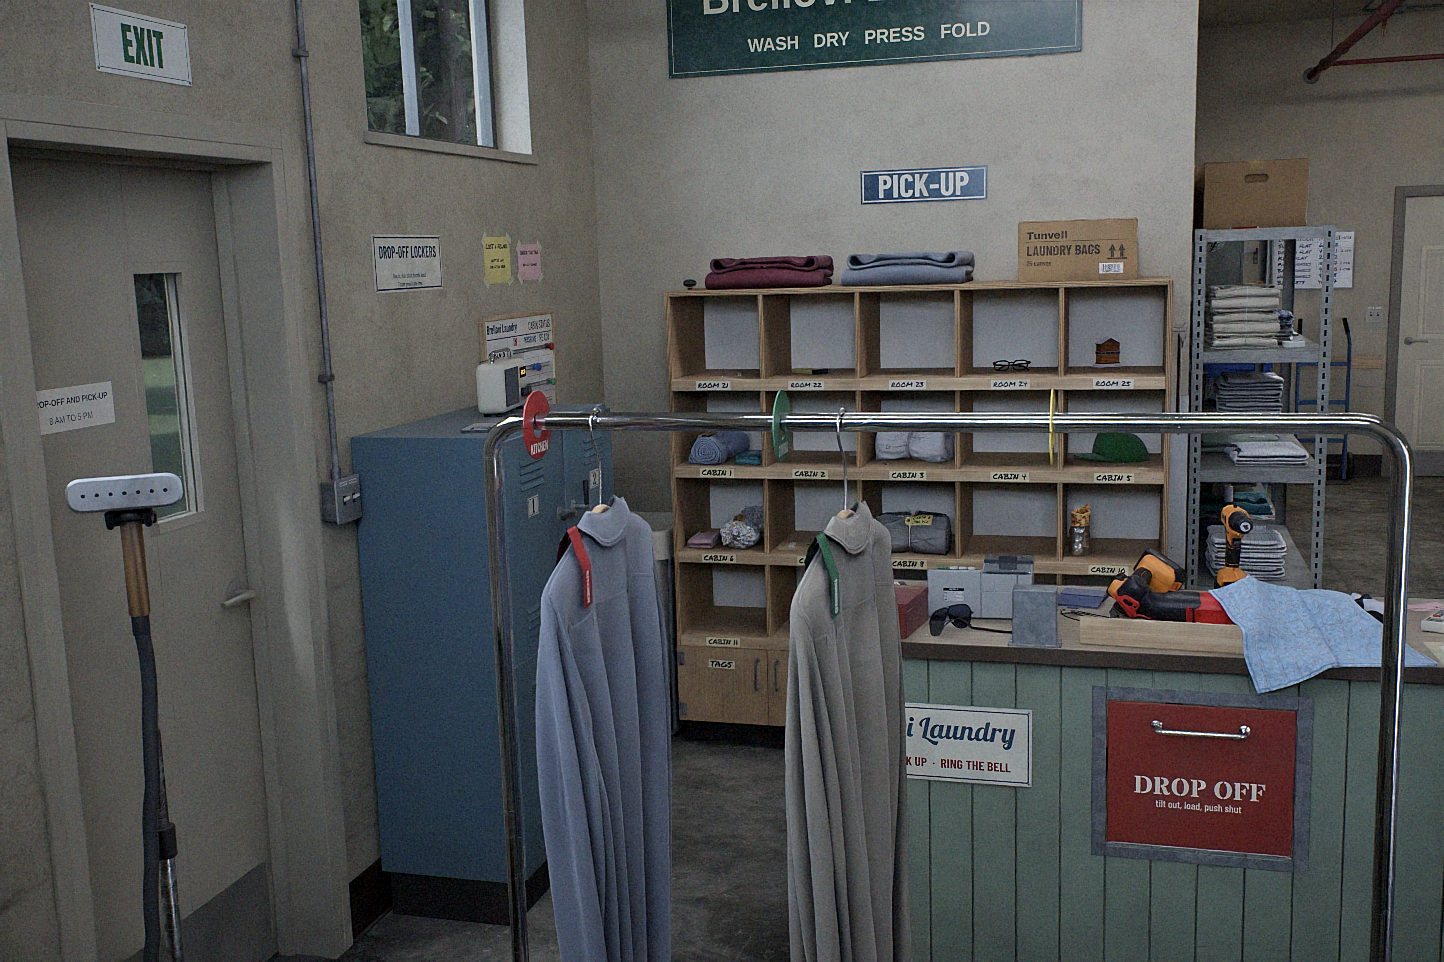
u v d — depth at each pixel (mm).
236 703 3542
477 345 4477
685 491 5200
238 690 3549
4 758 2614
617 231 5452
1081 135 4938
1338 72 10120
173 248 3284
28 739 2670
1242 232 4974
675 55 5265
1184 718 3068
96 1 2818
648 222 5413
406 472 3702
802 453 5296
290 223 3449
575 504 4072
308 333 3552
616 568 1916
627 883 1913
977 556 4887
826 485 5378
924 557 4897
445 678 3773
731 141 5274
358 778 3819
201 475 3389
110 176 3080
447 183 4265
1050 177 4989
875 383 4823
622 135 5384
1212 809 3084
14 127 2600
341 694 3728
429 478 3686
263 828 3663
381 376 3903
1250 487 6794
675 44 5258
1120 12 4840
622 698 1937
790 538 5288
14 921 2646
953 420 1740
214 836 3466
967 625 3278
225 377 3478
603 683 1823
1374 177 10169
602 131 5402
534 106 4882
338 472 3646
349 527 3753
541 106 4940
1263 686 2969
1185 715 3067
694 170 5331
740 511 5488
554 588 1706
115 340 3101
